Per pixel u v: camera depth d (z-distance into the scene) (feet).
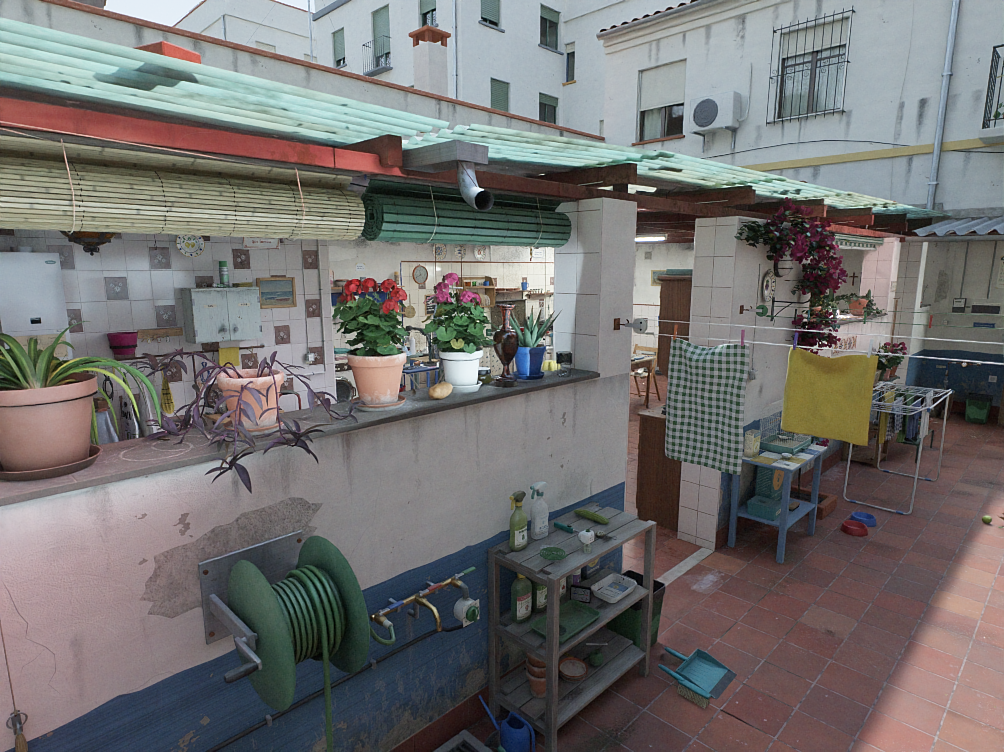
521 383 9.062
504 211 8.644
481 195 6.677
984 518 15.880
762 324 14.611
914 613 11.776
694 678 9.899
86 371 13.543
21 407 4.762
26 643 4.865
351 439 6.785
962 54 26.325
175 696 5.768
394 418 7.110
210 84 5.228
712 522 14.309
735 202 14.027
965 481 19.022
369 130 6.978
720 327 13.529
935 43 26.923
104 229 5.362
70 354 12.731
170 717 5.760
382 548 7.299
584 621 8.758
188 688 5.846
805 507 14.802
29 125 4.748
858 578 13.101
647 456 15.720
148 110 6.160
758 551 14.345
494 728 8.845
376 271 28.114
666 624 11.415
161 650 5.620
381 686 7.574
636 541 14.870
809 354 8.078
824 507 16.091
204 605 5.811
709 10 33.215
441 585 7.699
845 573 13.314
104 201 5.177
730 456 9.070
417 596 7.519
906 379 26.877
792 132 31.519
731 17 32.810
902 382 26.871
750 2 31.865
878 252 22.766
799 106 30.779
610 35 37.197
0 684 4.778
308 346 17.245
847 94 29.555
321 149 6.483
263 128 6.969
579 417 9.802
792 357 8.253
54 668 5.027
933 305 28.260
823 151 30.624
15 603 4.778
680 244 36.748
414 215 7.478
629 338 10.542
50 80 5.166
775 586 12.777
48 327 12.404
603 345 10.014
